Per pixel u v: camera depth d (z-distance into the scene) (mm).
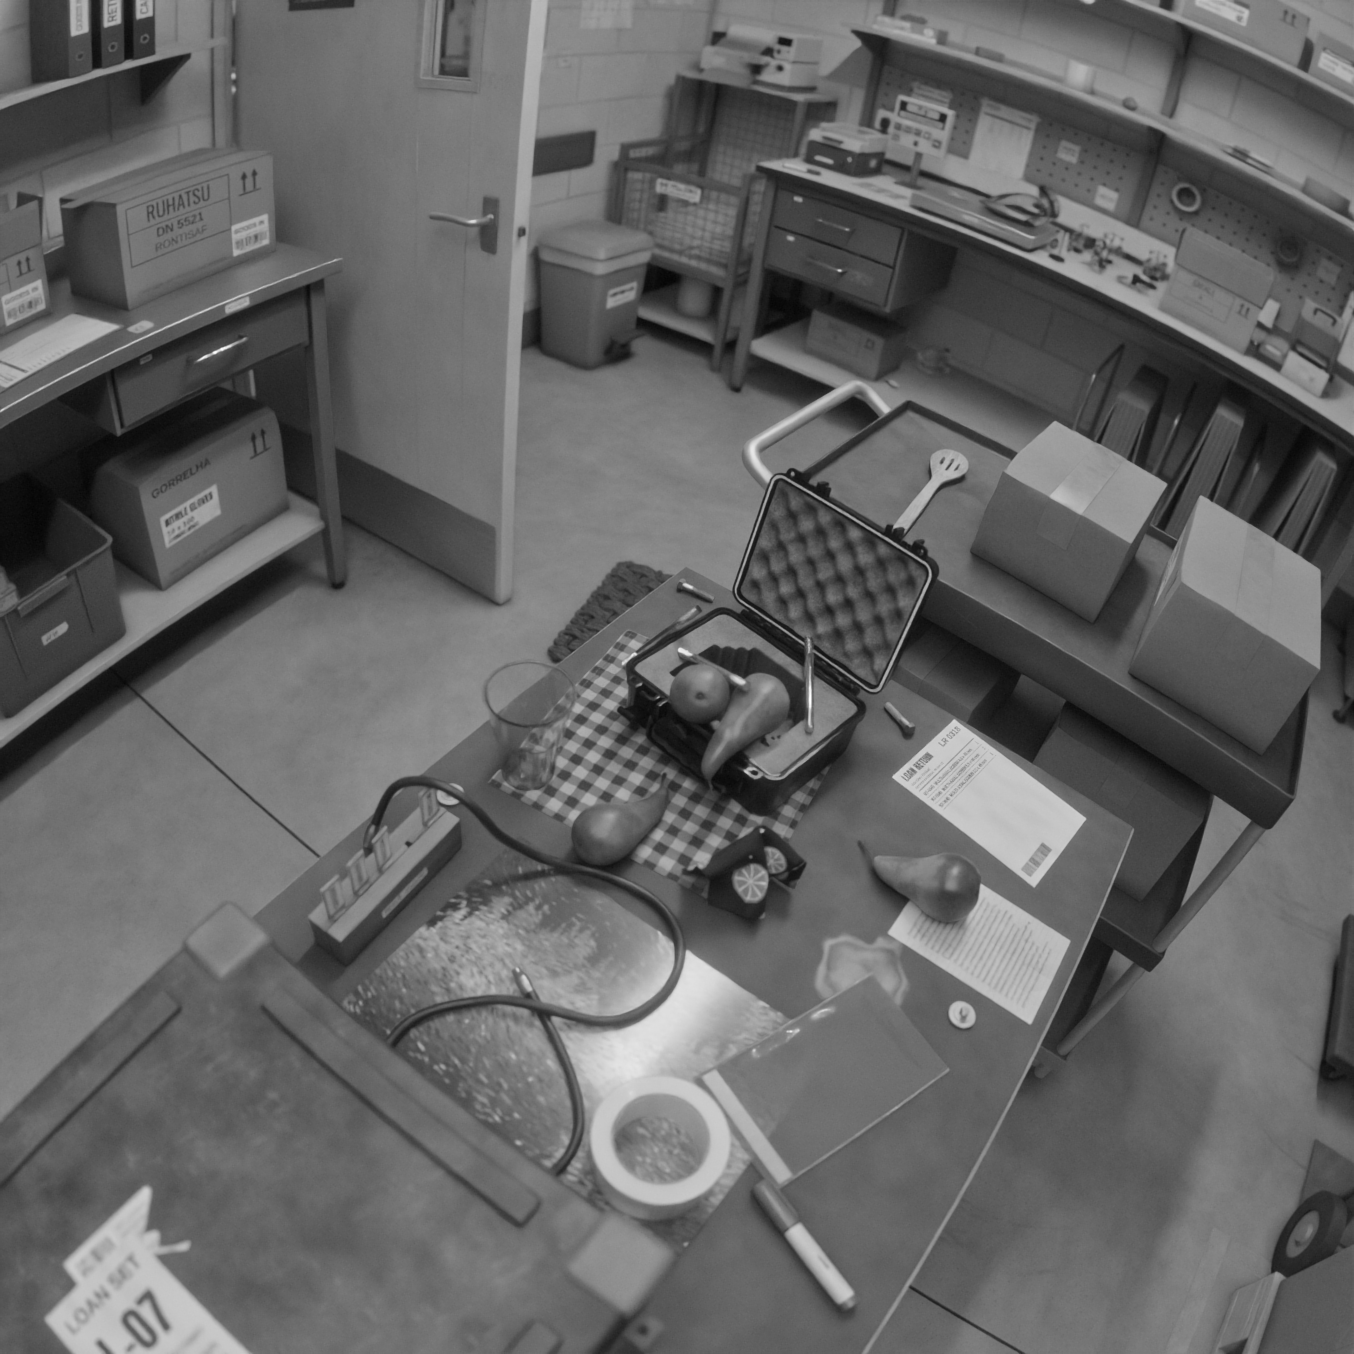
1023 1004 929
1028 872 1041
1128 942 1309
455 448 2181
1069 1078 1760
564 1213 546
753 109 3222
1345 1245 1509
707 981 909
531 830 1003
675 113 3123
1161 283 2627
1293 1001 1924
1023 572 1225
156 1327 454
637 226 3568
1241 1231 1549
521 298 1828
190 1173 522
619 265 3101
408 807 1003
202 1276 482
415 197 1752
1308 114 1961
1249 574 1066
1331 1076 1770
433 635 2354
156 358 1551
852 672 1089
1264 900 2117
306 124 1763
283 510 2271
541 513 2739
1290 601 1047
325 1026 599
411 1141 562
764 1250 749
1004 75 2564
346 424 2373
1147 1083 1763
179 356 1596
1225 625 1014
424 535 2457
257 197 1650
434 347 2011
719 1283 727
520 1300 507
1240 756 1074
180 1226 499
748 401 3366
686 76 3153
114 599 1849
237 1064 576
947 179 2992
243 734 2083
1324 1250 1345
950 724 1179
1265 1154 1663
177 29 1537
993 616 1152
